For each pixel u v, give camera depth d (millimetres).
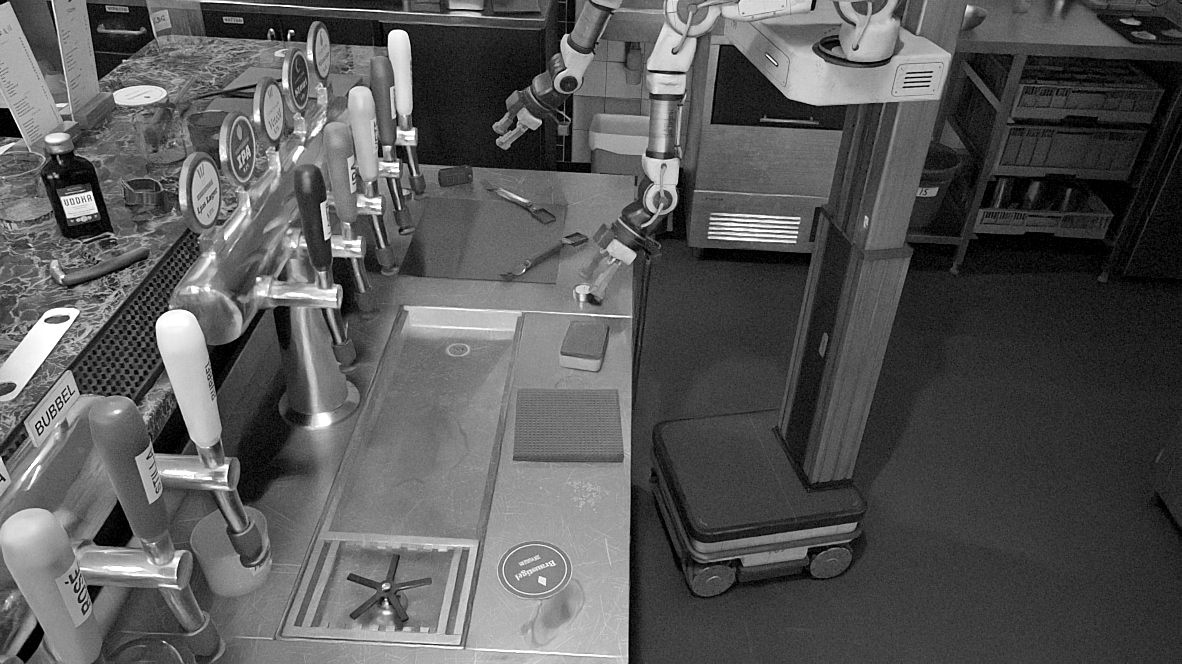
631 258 1647
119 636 1079
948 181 3472
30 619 653
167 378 1066
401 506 1315
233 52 1937
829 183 3410
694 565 2259
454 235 1855
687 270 3561
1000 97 3360
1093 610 2321
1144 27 3232
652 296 3403
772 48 1616
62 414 746
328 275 1023
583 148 4032
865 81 1550
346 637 1089
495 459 1353
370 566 1226
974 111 3603
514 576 1166
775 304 3391
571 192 2034
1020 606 2321
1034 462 2753
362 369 1498
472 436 1440
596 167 3591
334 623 1152
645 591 2309
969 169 3923
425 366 1578
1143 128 3327
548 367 1521
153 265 1260
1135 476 2722
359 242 1122
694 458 2342
